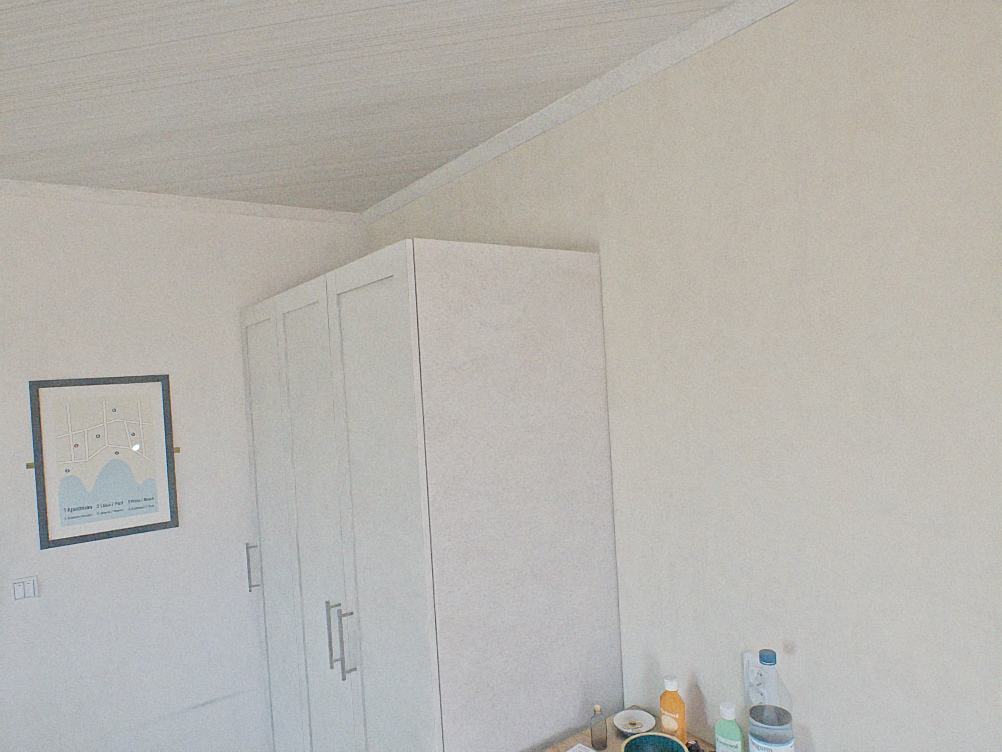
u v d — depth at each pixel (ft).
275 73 5.129
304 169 7.522
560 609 5.471
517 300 5.282
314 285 6.281
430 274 4.809
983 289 3.477
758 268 4.575
